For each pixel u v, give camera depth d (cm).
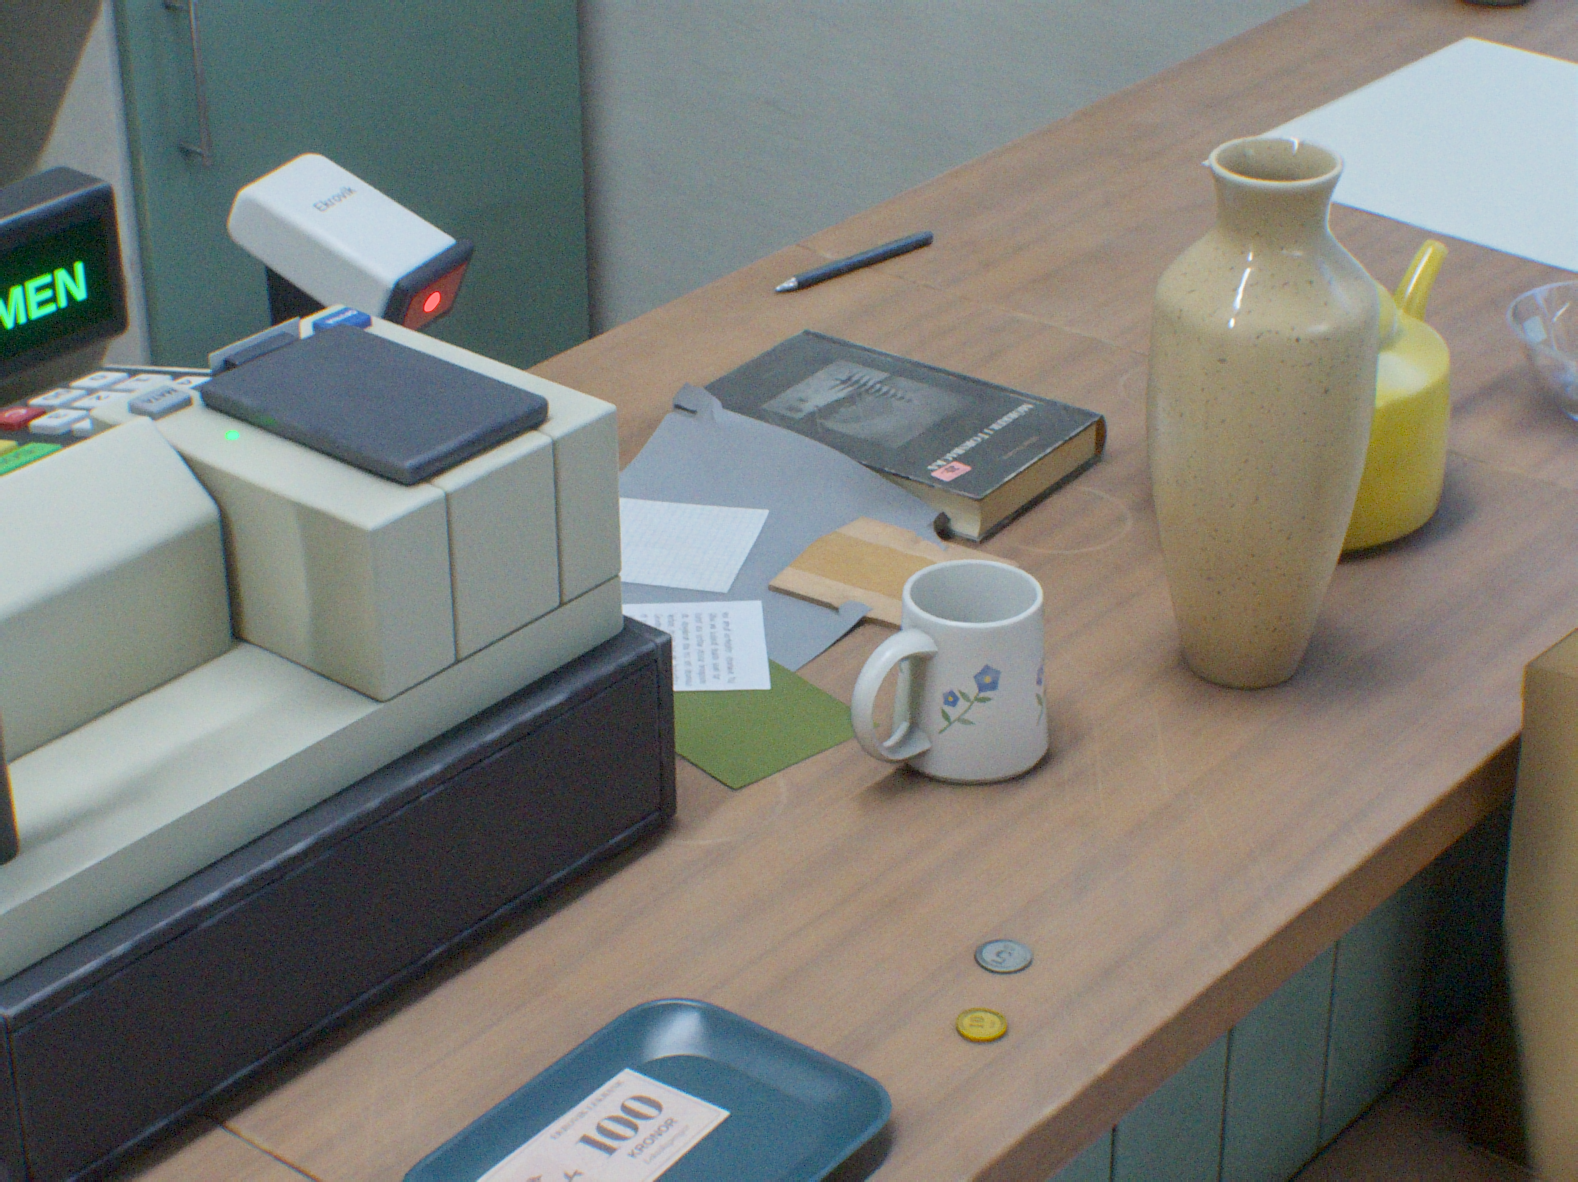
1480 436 200.7
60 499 144.1
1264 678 174.1
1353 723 171.4
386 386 152.0
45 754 143.2
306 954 144.8
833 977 151.9
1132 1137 160.4
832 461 192.3
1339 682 175.1
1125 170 238.7
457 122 344.2
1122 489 194.7
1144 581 184.8
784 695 173.9
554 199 359.8
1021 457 191.9
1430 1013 184.9
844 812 164.1
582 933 155.1
